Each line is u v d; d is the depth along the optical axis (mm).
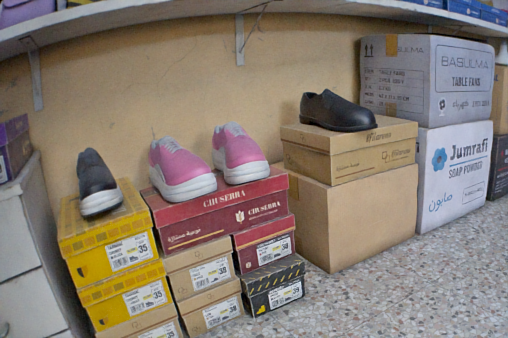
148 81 825
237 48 954
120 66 754
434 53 1005
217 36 901
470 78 1163
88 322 816
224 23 897
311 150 960
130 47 750
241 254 831
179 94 901
